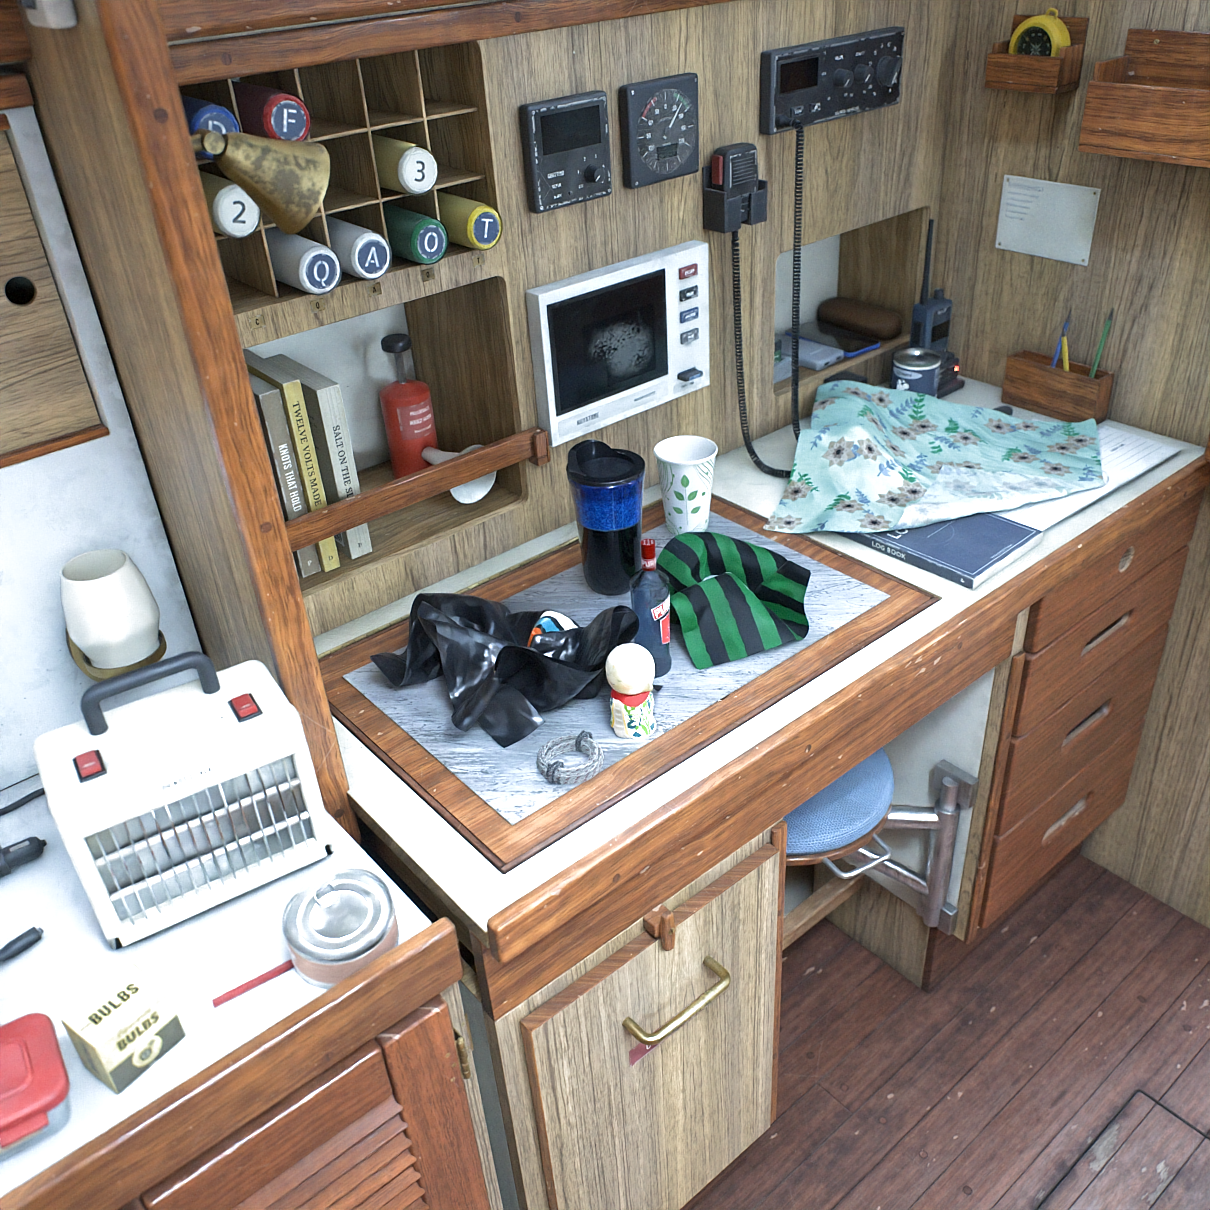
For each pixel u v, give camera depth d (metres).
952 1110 1.638
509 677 1.158
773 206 1.505
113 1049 0.792
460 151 1.242
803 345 1.790
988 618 1.250
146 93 0.725
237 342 0.828
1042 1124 1.613
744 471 1.587
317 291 1.112
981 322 1.767
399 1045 0.891
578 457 1.271
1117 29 1.445
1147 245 1.523
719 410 1.593
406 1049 0.899
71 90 0.821
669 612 1.160
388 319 1.472
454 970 0.898
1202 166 1.353
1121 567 1.488
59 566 1.050
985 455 1.573
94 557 1.020
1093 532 1.357
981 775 1.522
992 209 1.677
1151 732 1.822
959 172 1.695
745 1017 1.269
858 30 1.481
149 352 0.926
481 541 1.400
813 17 1.421
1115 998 1.782
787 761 1.086
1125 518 1.390
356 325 1.446
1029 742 1.505
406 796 1.058
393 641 1.277
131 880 0.882
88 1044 0.784
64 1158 0.732
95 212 0.891
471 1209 1.054
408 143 1.140
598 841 0.994
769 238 1.524
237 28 0.945
